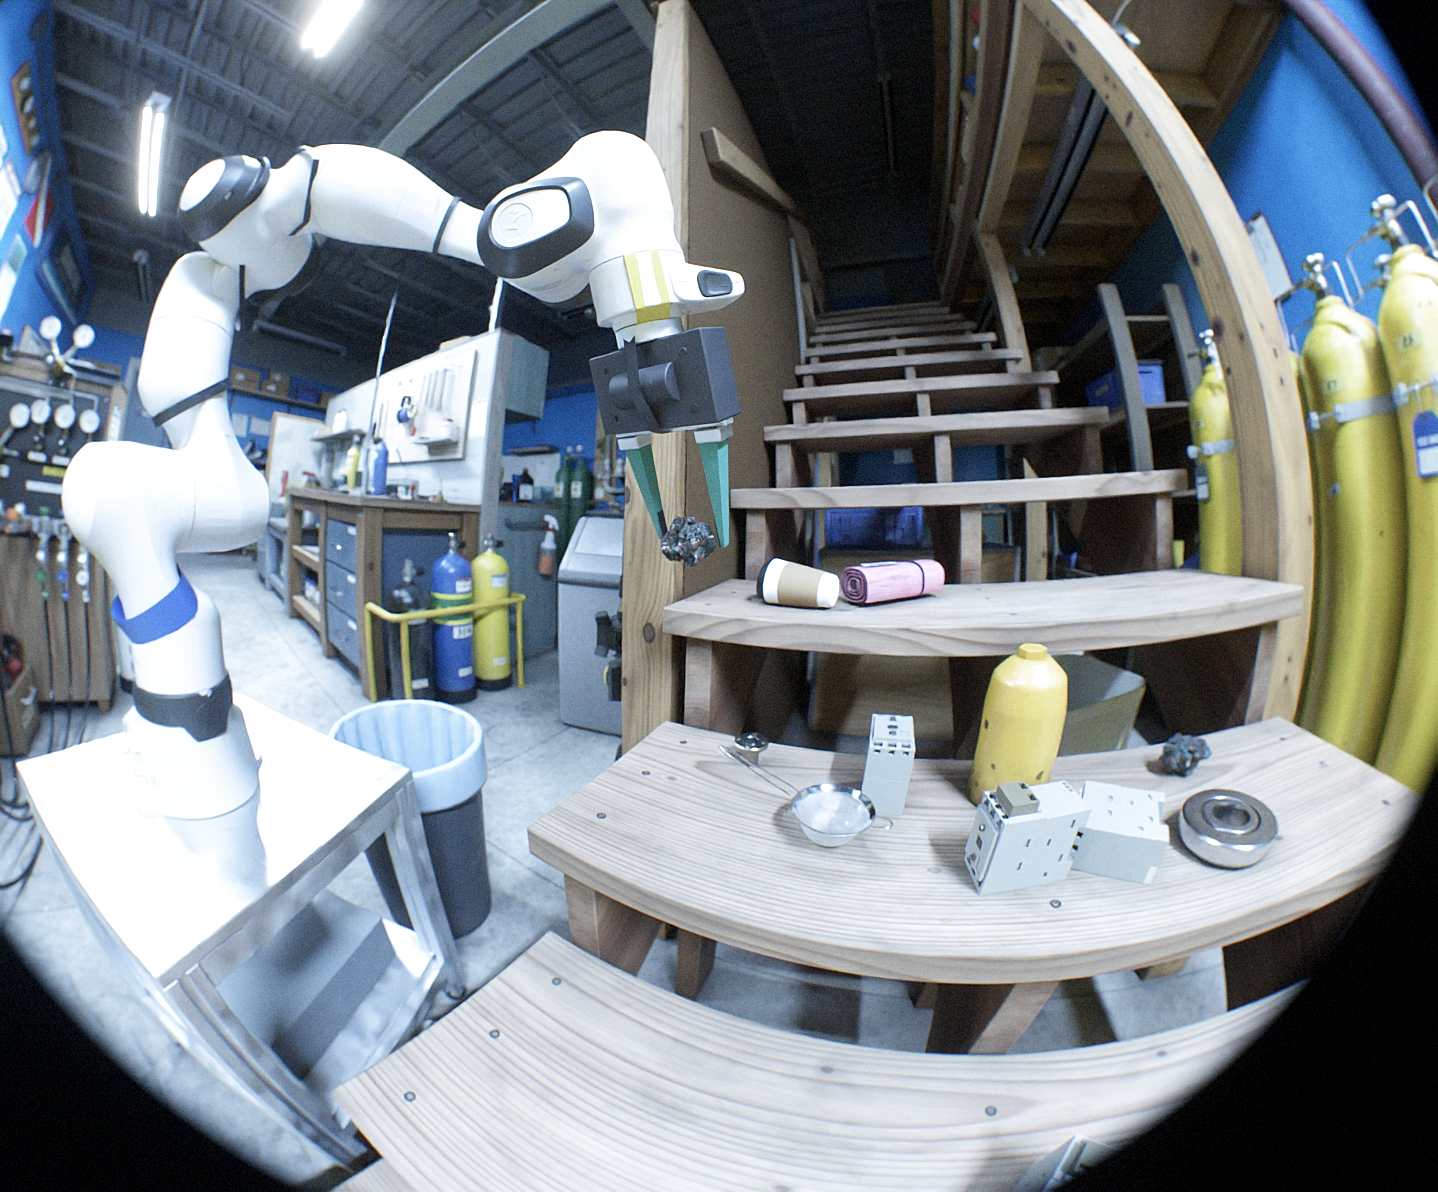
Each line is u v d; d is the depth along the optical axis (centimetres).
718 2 198.0
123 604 17.3
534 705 154.9
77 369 49.1
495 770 103.5
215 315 28.3
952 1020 11.8
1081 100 66.0
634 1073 10.6
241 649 131.4
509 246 30.0
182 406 24.9
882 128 277.6
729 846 27.1
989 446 299.1
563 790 98.6
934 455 89.6
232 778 21.2
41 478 37.9
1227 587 23.8
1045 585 49.3
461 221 40.1
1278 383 20.1
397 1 106.7
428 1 114.0
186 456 25.5
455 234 40.3
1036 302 222.0
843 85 260.0
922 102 257.2
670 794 35.4
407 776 37.1
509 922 47.8
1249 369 24.1
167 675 18.8
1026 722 24.8
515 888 57.7
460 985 29.4
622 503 461.9
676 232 68.2
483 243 30.8
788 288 167.2
